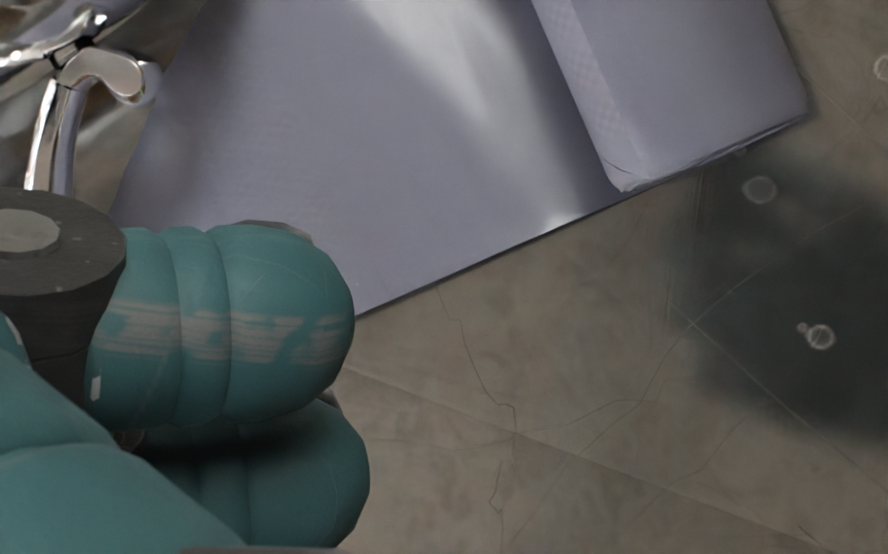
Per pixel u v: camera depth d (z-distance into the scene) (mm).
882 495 298
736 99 263
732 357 304
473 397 319
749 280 301
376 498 328
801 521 302
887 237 293
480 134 302
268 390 103
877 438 297
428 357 321
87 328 96
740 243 301
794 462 302
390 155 305
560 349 313
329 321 104
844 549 301
